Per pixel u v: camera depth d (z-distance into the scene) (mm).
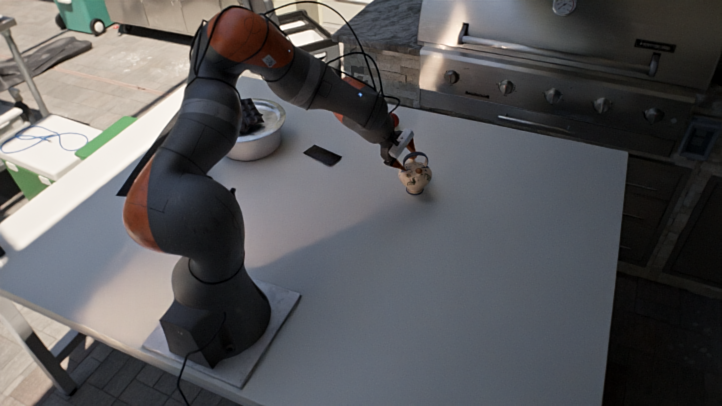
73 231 1604
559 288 1376
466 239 1523
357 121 1371
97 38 4615
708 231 2084
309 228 1579
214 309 1167
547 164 1773
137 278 1452
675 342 2119
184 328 1126
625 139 1976
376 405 1152
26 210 1687
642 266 2332
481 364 1218
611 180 1699
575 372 1193
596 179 1706
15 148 2635
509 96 2069
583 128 2023
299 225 1591
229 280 1137
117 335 1311
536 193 1664
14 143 2670
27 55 4372
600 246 1483
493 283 1397
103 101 3761
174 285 1167
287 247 1523
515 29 1946
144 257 1512
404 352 1249
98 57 4319
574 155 1806
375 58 2261
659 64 1791
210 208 1015
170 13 4186
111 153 1911
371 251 1500
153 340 1282
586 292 1363
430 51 2088
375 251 1499
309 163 1822
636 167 2050
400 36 2206
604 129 1988
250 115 1813
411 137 1505
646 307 2255
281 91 1276
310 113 2067
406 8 2435
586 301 1341
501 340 1264
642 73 1828
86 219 1644
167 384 2059
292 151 1879
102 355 2167
